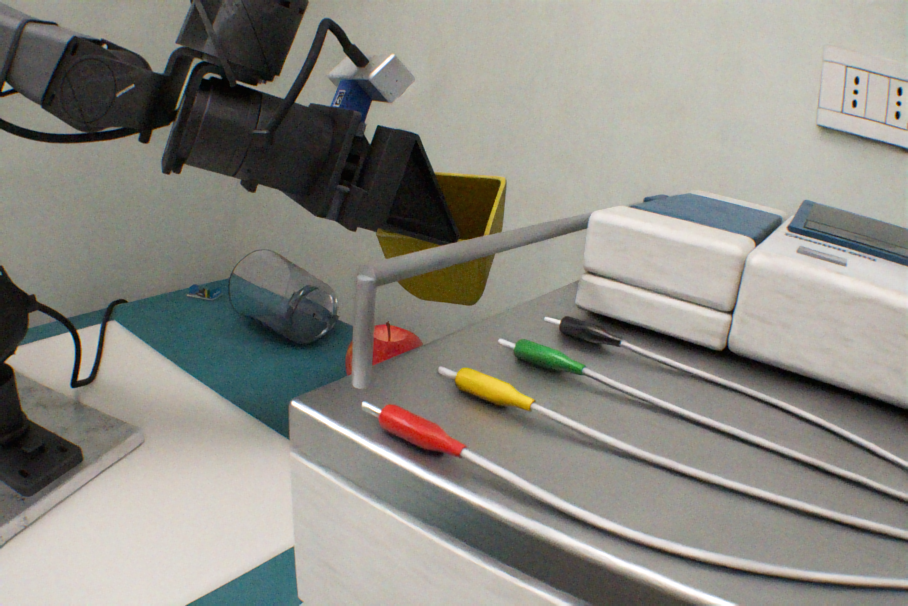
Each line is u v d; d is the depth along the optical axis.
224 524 0.434
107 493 0.439
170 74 0.359
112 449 0.475
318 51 0.382
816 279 0.269
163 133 0.885
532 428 0.230
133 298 0.920
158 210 0.918
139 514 0.424
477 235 0.561
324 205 0.400
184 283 0.997
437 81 0.747
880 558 0.154
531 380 0.269
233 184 1.026
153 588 0.355
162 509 0.436
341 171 0.398
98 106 0.344
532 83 0.673
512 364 0.283
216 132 0.368
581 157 0.659
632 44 0.593
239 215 1.045
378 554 0.221
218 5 0.347
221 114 0.367
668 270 0.316
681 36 0.560
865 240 0.345
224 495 0.468
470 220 0.554
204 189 0.980
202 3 0.345
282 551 0.417
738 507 0.186
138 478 0.467
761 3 0.501
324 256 0.932
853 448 0.223
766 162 0.540
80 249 0.820
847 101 0.468
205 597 0.359
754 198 0.555
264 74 0.374
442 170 0.771
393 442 0.212
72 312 0.832
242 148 0.381
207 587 0.368
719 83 0.550
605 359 0.297
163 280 0.961
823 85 0.479
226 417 0.582
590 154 0.652
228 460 0.515
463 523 0.191
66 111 0.341
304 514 0.244
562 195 0.682
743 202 0.475
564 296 0.385
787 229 0.365
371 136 0.829
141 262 0.917
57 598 0.320
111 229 0.856
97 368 0.623
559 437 0.225
